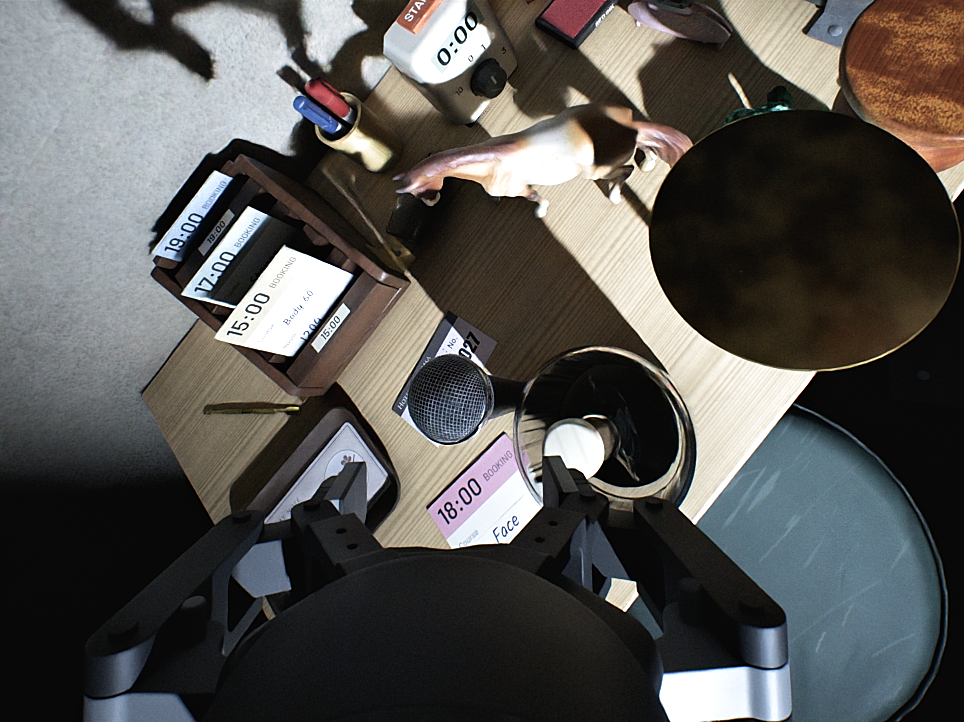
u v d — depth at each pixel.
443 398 0.301
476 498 0.454
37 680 0.828
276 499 0.525
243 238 0.481
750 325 0.169
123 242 0.516
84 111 0.428
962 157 0.281
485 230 0.522
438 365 0.317
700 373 0.416
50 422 0.573
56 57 0.395
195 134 0.506
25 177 0.424
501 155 0.388
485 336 0.491
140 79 0.444
